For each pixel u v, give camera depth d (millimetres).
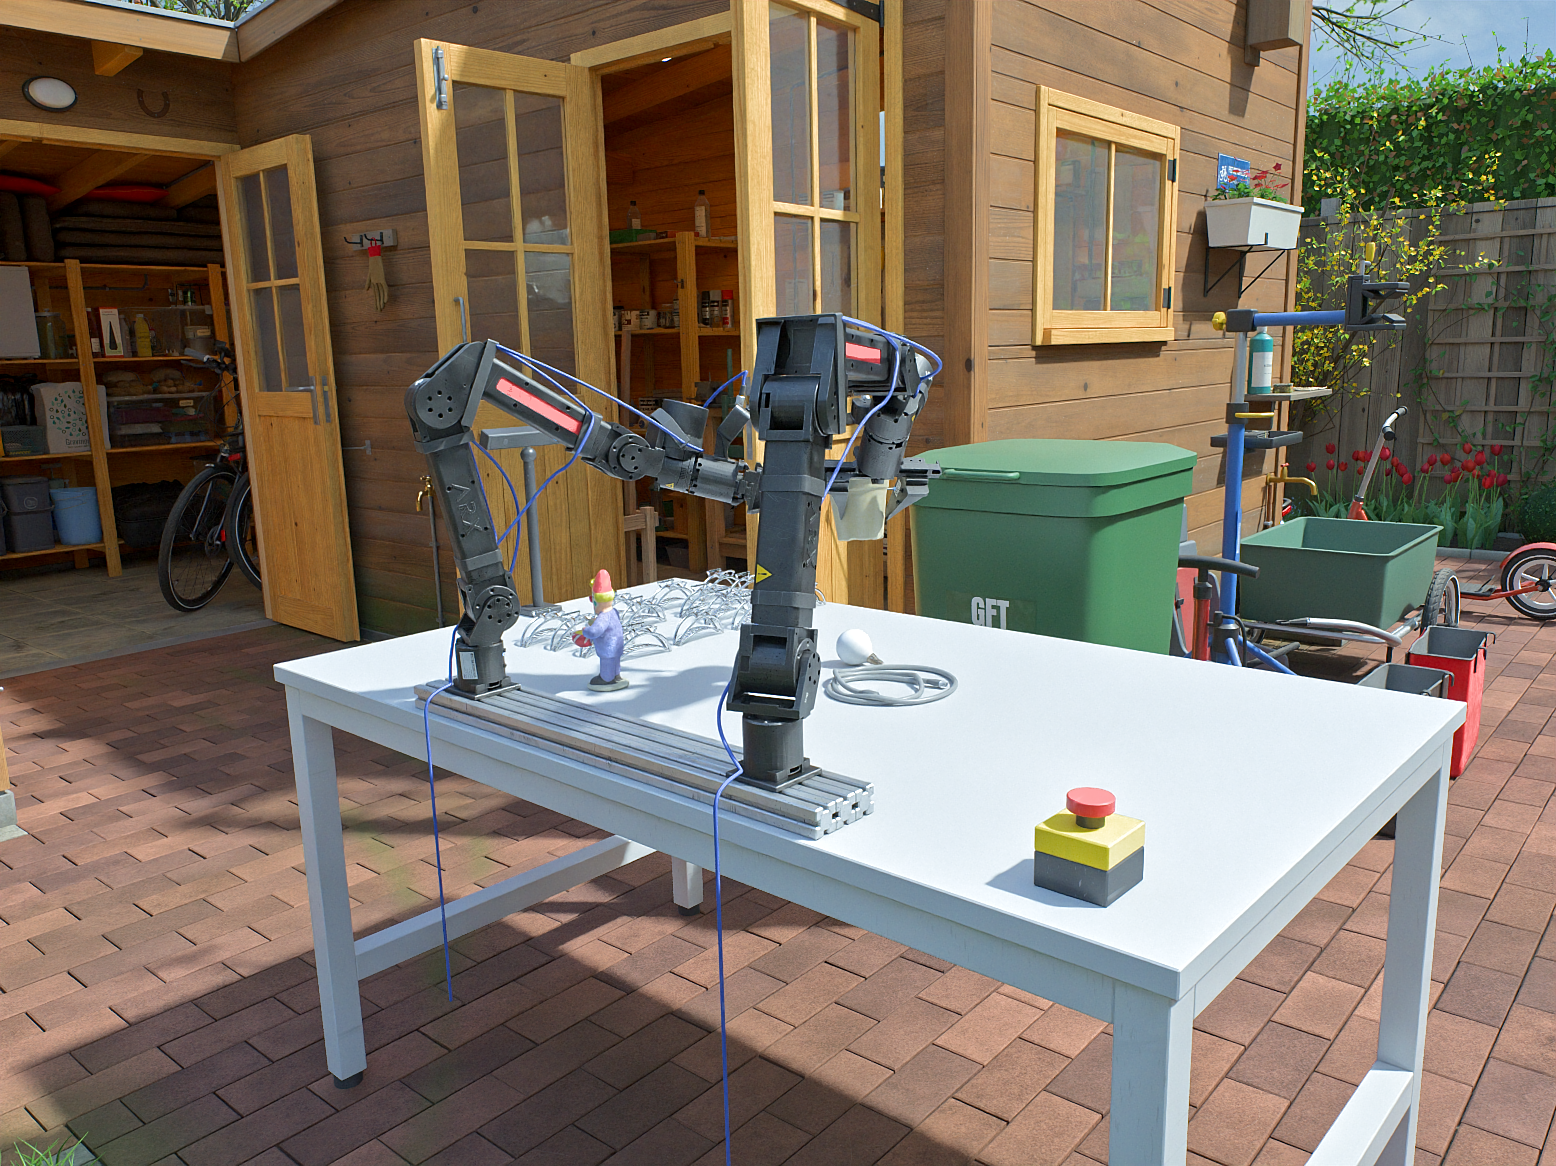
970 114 2822
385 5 4235
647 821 1283
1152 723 1433
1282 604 3901
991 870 1047
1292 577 3861
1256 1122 1800
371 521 4878
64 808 3211
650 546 4236
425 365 4448
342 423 4895
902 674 1650
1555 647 4414
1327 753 1315
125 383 6766
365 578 4984
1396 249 6800
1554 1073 1901
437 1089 1936
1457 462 6783
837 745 1385
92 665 4730
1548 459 6463
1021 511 2246
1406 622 3903
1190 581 3845
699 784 1219
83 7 4274
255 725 3897
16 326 6209
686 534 6410
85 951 2423
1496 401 6608
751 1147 1775
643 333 6454
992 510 2285
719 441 1600
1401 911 1524
